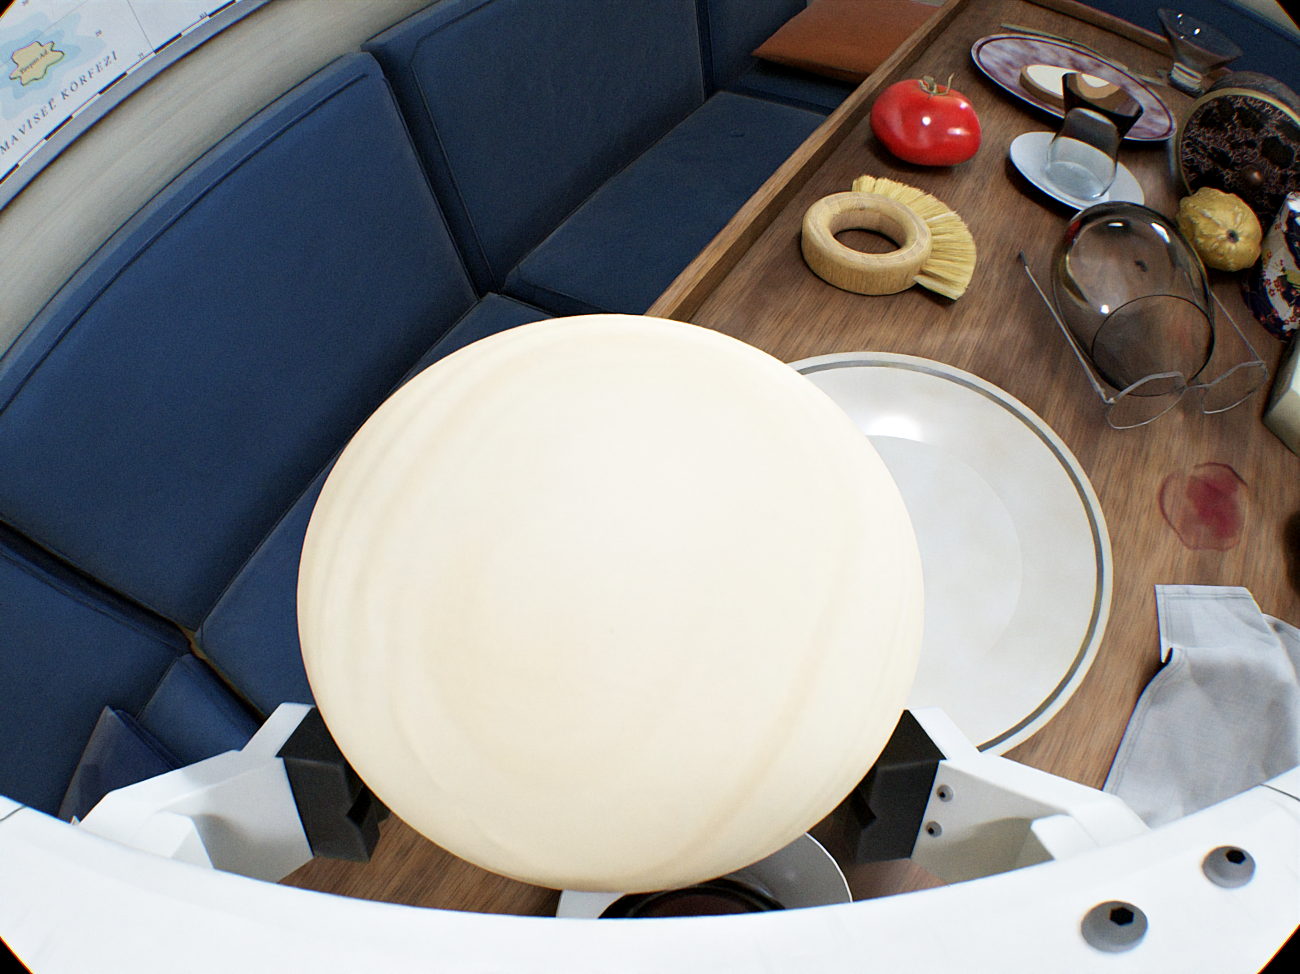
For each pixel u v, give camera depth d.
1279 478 0.289
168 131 0.451
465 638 0.060
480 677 0.060
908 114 0.399
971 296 0.374
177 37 0.391
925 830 0.079
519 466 0.063
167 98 0.430
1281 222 0.293
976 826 0.072
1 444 0.376
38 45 0.283
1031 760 0.247
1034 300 0.369
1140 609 0.271
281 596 0.629
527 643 0.060
